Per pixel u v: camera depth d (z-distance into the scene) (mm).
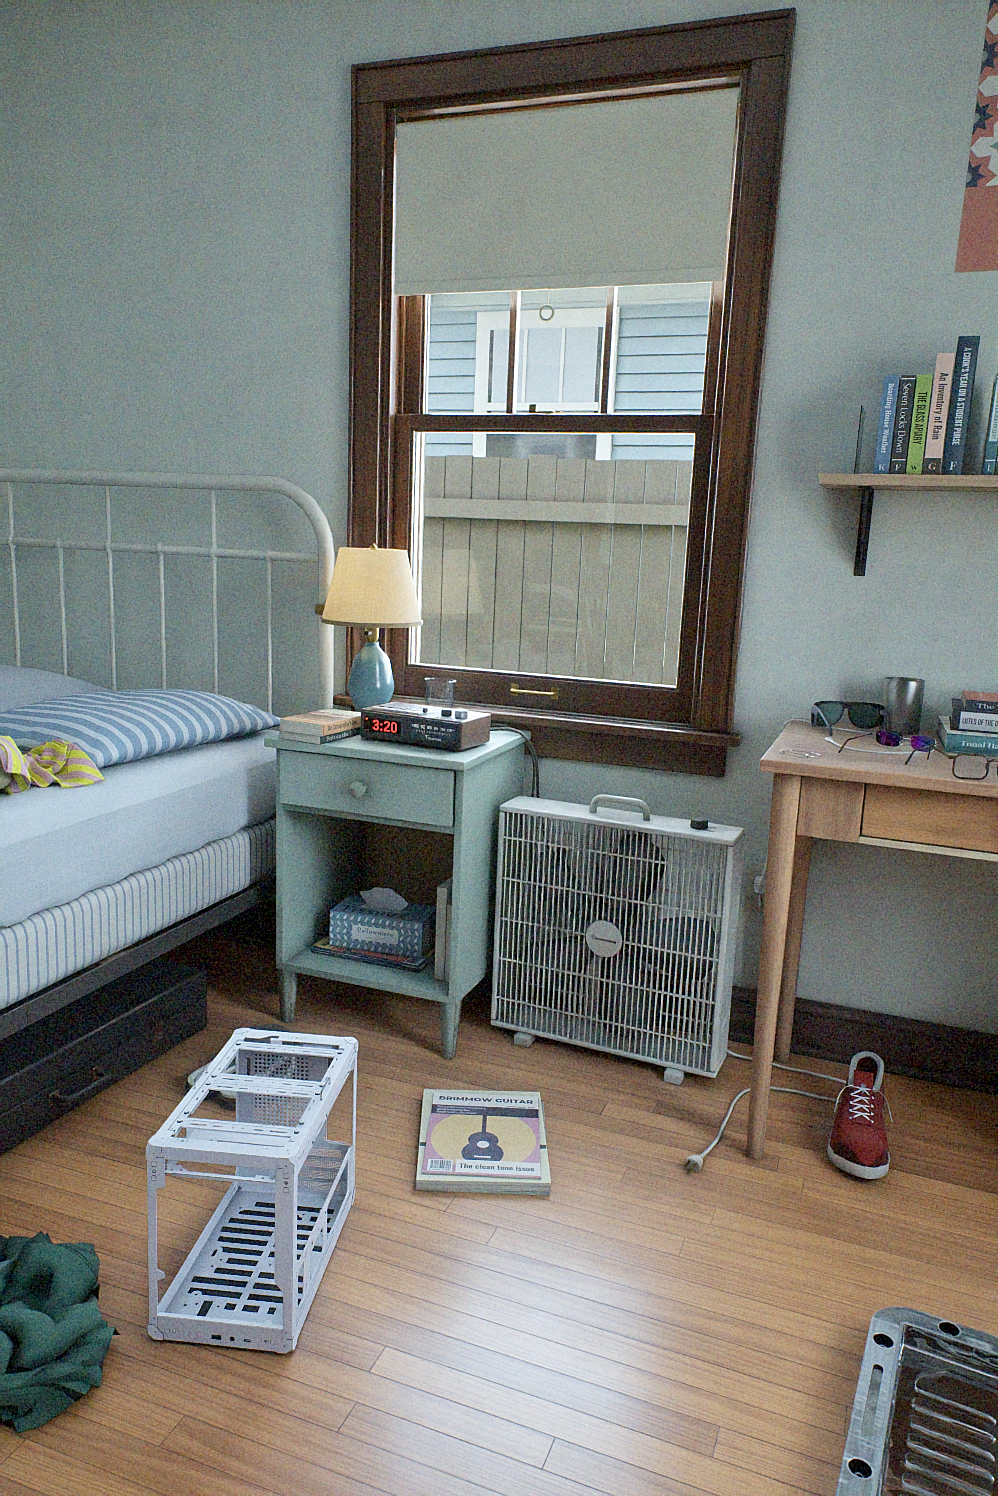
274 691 2797
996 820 1765
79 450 2890
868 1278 1705
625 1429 1401
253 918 2918
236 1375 1463
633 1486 1321
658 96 2241
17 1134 1955
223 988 2646
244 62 2542
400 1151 1988
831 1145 2018
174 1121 1523
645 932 2312
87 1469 1317
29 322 2879
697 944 2228
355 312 2526
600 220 2315
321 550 2564
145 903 2142
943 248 2094
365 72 2425
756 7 2143
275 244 2590
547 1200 1862
